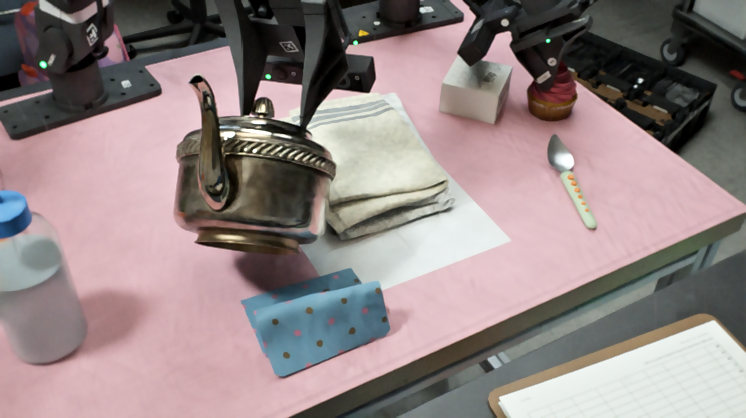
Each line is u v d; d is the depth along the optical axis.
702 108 2.383
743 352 0.662
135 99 1.043
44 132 0.995
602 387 0.631
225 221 0.681
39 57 0.956
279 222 0.687
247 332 0.764
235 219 0.679
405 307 0.793
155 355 0.741
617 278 0.854
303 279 0.818
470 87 1.013
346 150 0.941
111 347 0.747
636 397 0.626
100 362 0.733
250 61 0.741
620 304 1.929
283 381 0.722
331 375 0.729
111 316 0.775
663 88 2.404
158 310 0.782
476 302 0.800
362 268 0.831
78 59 0.945
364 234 0.866
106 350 0.744
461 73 1.038
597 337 0.679
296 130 0.727
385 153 0.939
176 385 0.716
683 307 0.707
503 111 1.055
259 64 0.763
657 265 0.885
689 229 0.890
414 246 0.858
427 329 0.772
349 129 0.973
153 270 0.822
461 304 0.797
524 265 0.841
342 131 0.969
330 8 0.683
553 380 0.633
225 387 0.716
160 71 1.108
